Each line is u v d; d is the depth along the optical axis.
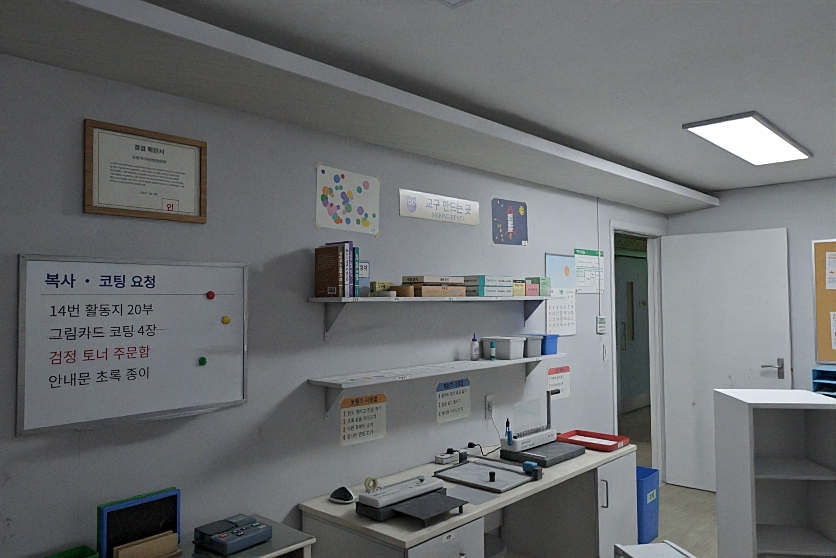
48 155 1.859
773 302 4.662
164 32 1.702
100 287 1.943
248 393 2.326
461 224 3.285
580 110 2.862
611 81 2.482
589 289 4.287
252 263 2.355
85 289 1.911
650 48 2.157
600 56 2.224
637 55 2.219
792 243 4.714
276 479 2.404
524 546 3.320
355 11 1.860
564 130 3.201
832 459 2.972
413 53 2.181
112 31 1.687
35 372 1.806
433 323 3.099
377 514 2.241
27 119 1.822
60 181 1.880
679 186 4.439
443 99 2.686
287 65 1.989
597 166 3.529
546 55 2.210
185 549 1.977
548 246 3.918
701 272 5.000
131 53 1.822
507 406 3.541
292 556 2.097
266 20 1.916
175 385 2.109
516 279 3.646
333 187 2.653
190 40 1.755
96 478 1.930
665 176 4.450
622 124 3.101
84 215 1.927
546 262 3.876
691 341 5.039
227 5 1.818
